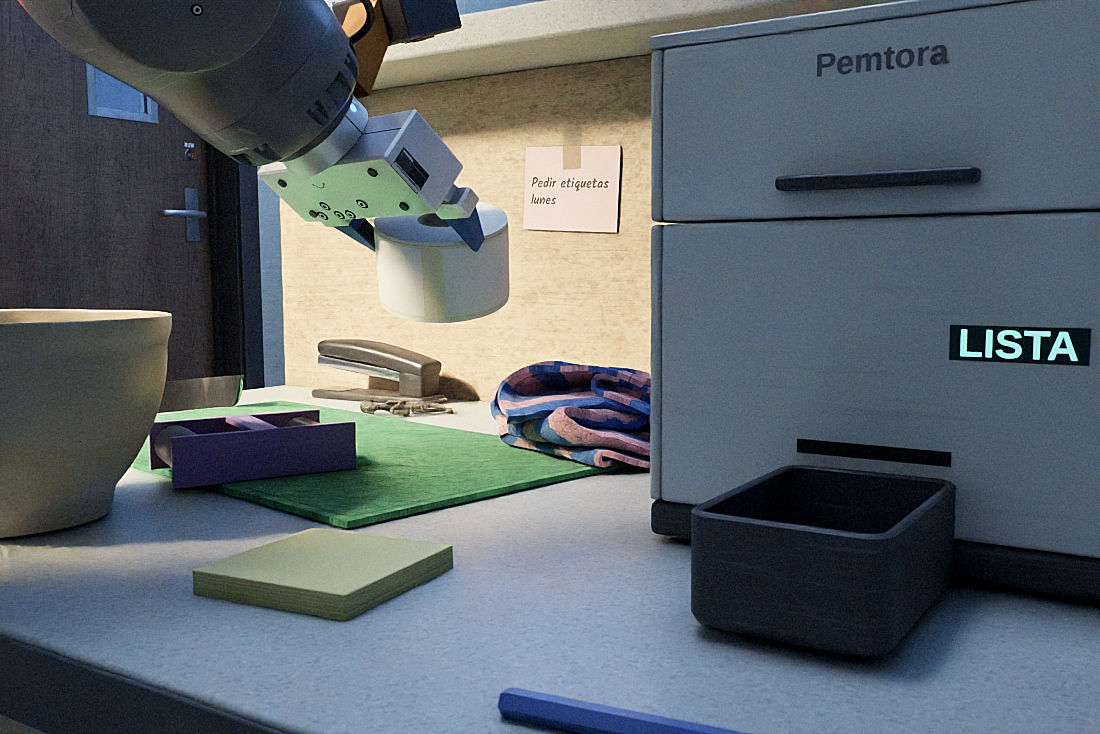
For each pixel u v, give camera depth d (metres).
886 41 0.414
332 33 0.561
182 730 0.322
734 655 0.348
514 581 0.431
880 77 0.416
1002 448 0.403
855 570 0.331
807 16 0.430
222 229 2.985
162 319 0.532
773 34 0.441
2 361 0.463
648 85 0.882
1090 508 0.388
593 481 0.630
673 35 0.463
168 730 0.326
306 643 0.361
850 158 0.425
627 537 0.500
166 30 0.467
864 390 0.430
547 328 0.959
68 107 2.623
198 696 0.319
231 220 2.961
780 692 0.318
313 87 0.552
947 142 0.404
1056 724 0.295
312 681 0.328
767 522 0.347
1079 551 0.391
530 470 0.640
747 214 0.452
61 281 2.630
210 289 3.016
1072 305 0.385
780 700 0.312
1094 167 0.378
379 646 0.358
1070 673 0.332
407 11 0.616
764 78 0.442
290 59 0.538
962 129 0.401
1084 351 0.384
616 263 0.914
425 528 0.519
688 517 0.480
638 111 0.889
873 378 0.428
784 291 0.446
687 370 0.474
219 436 0.600
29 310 0.604
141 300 2.826
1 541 0.499
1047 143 0.385
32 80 2.541
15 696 0.374
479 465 0.657
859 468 0.434
